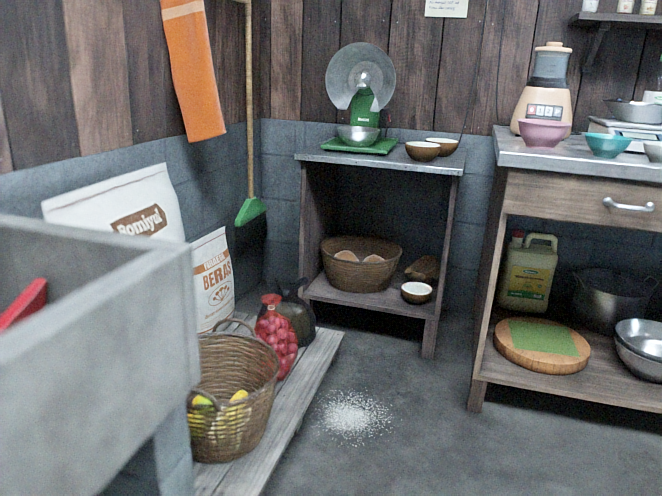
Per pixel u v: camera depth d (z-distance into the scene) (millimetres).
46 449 494
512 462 1289
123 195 1111
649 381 1424
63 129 1072
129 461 792
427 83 1834
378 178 2010
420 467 1264
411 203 2005
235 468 1083
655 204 1128
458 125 1852
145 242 719
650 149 1127
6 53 908
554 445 1354
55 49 1017
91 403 554
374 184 2023
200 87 1402
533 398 1553
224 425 1024
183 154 1548
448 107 1841
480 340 1394
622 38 1603
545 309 1807
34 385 469
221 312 1586
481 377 1431
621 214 1158
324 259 1922
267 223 2227
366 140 1631
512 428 1417
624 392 1370
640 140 1260
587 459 1305
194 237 1685
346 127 1729
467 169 1895
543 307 1800
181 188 1564
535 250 1766
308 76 1954
